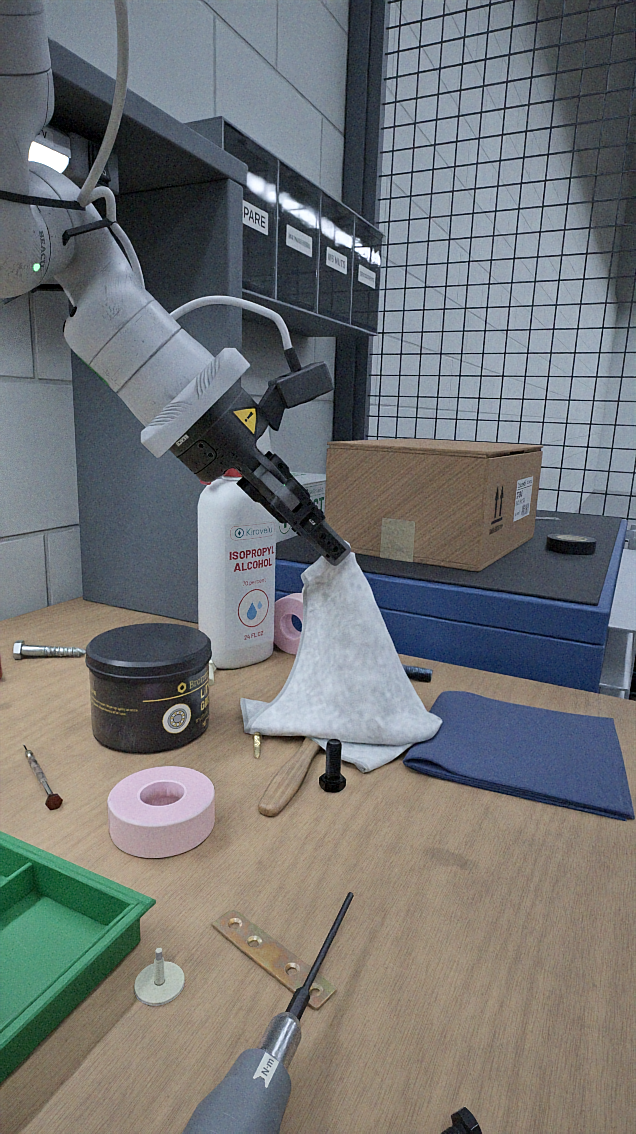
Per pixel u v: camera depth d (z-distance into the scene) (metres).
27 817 0.445
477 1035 0.299
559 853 0.428
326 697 0.553
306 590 0.582
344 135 1.538
